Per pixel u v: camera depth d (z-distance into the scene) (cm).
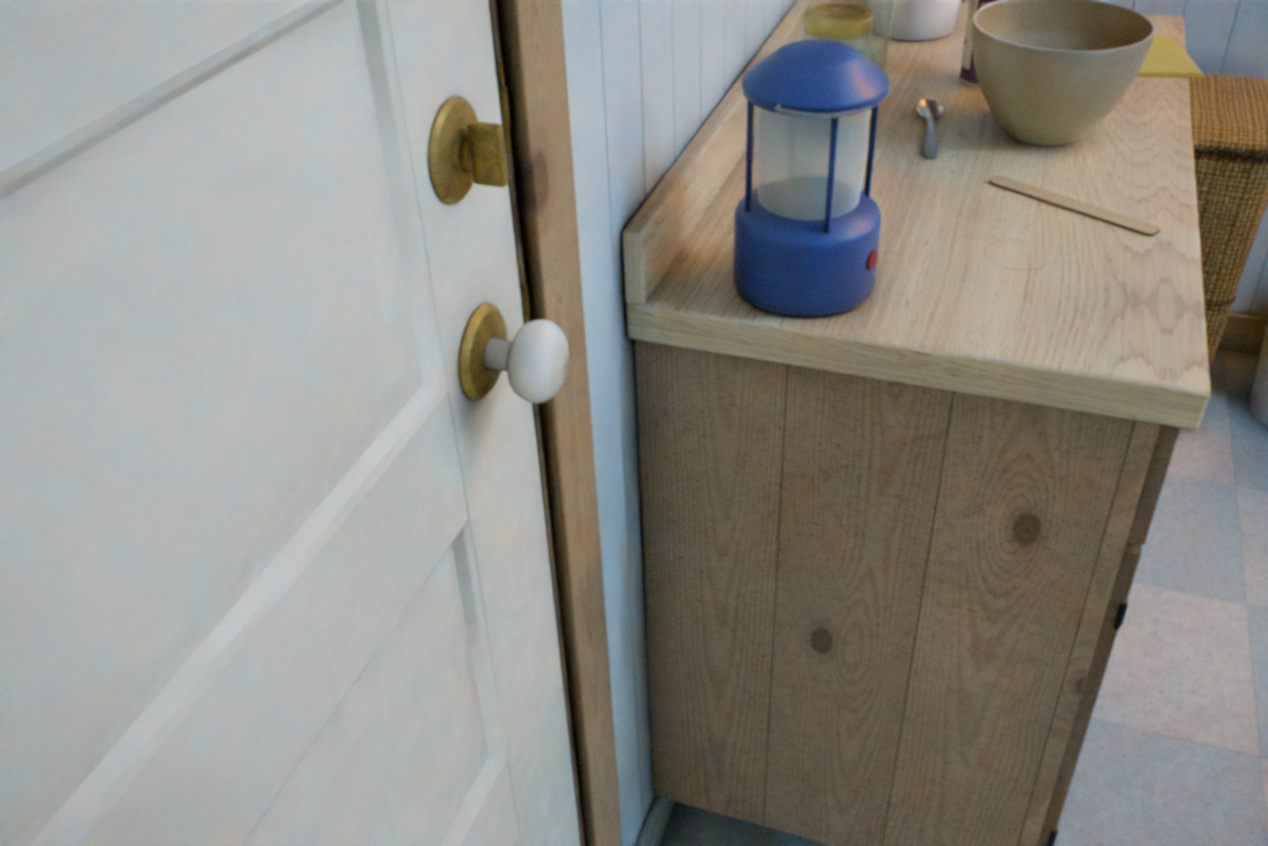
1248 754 160.4
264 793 60.1
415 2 60.7
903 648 117.2
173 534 50.1
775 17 138.1
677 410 109.3
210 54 46.7
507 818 96.6
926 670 117.9
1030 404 96.0
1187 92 135.3
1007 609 109.6
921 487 104.8
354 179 58.8
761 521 113.8
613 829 125.1
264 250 52.8
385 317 64.2
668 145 106.7
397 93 60.8
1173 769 158.9
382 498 66.7
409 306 67.7
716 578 120.6
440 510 74.2
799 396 103.6
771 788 138.0
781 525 113.2
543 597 95.6
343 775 68.7
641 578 124.3
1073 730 119.5
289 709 61.0
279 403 55.9
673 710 135.7
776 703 128.8
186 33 45.2
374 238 61.9
